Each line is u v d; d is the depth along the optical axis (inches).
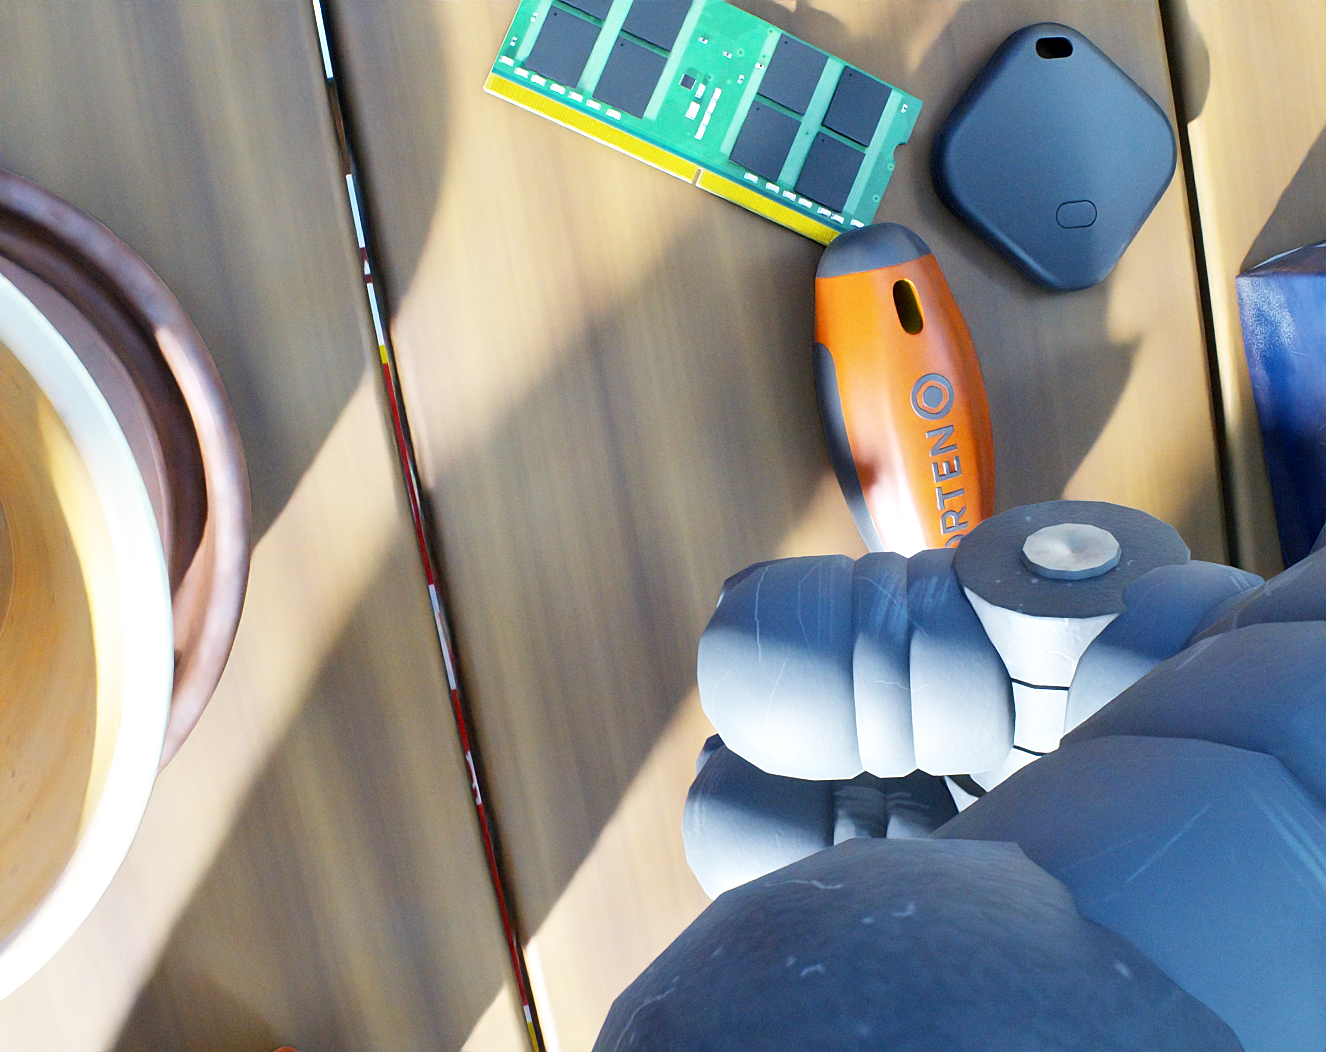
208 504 9.04
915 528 9.96
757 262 10.38
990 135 10.30
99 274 8.61
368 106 9.64
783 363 10.53
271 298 9.69
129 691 6.14
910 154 10.50
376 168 9.71
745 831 4.14
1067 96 10.37
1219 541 11.55
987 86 10.28
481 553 10.27
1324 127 11.22
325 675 10.16
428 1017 10.70
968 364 9.91
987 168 10.34
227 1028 10.38
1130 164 10.57
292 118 9.54
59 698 6.86
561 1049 10.98
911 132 10.48
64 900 6.19
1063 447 11.12
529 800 10.62
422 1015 10.69
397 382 10.24
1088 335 11.03
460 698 11.06
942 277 9.91
